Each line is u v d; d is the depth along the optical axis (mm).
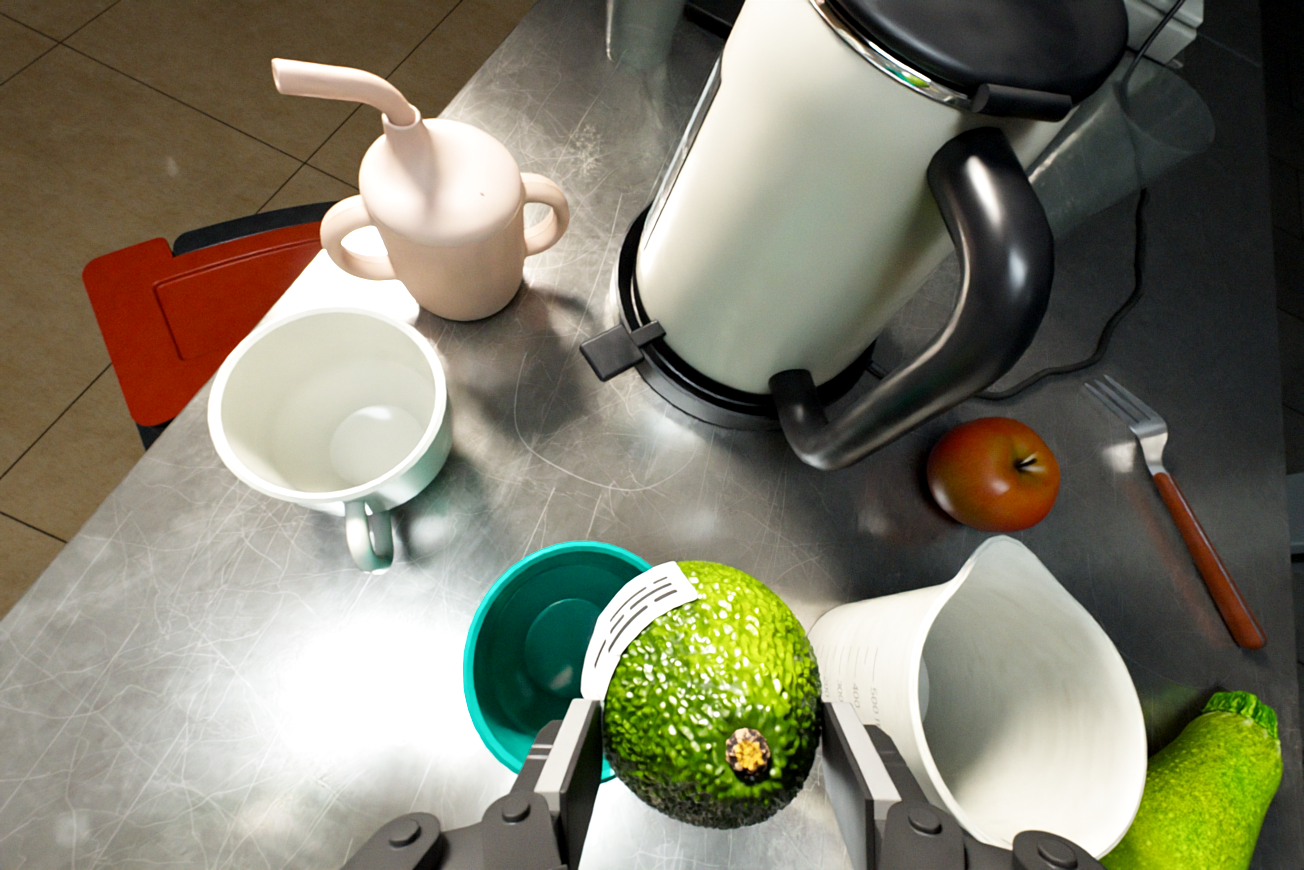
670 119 420
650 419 335
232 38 1370
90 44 1287
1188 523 373
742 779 112
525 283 348
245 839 234
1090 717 227
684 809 127
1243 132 575
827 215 203
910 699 197
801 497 337
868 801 103
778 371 293
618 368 296
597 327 348
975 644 279
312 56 1400
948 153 170
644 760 128
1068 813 211
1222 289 483
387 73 1429
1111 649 218
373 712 258
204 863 229
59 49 1267
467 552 289
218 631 256
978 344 162
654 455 327
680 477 326
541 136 389
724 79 212
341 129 1346
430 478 261
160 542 263
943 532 349
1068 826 206
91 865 222
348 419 295
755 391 316
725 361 296
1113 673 219
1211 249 499
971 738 272
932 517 351
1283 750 346
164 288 647
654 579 161
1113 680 220
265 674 254
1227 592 361
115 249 1142
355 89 213
